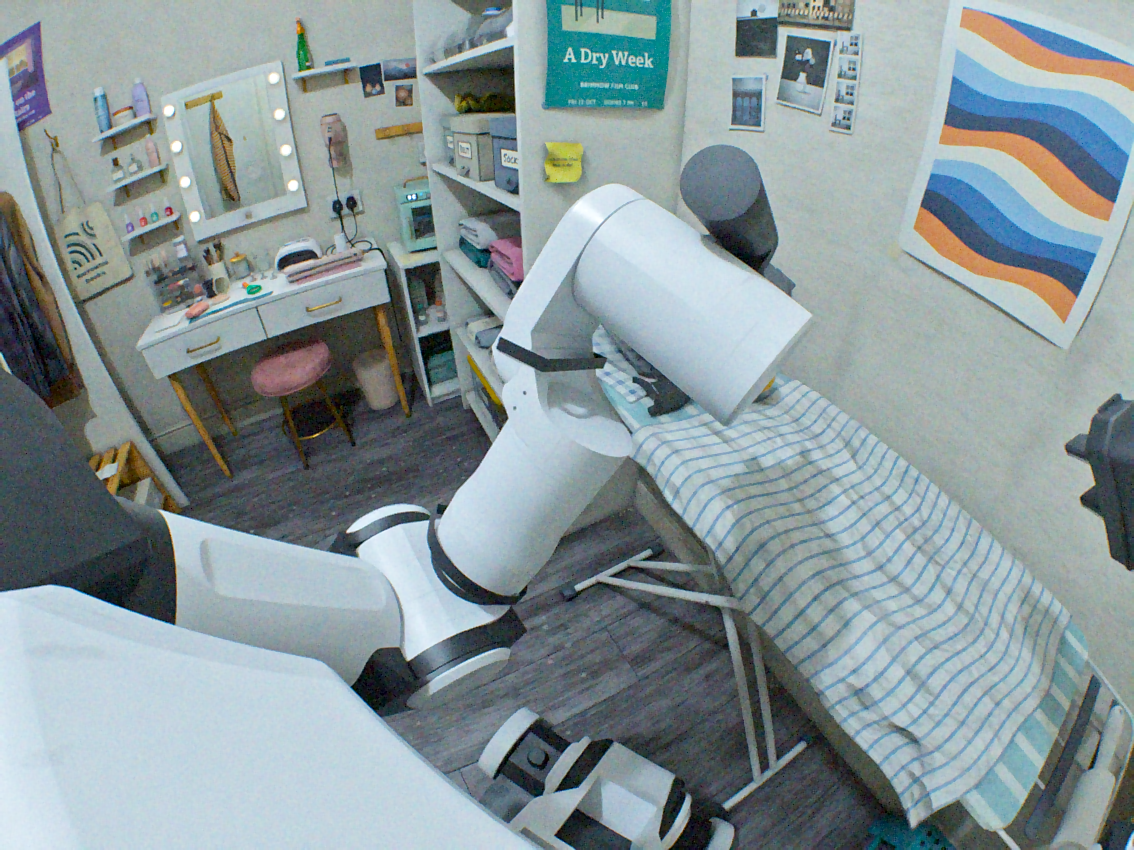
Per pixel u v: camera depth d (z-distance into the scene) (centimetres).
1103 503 16.5
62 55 64.4
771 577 46.5
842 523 51.7
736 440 63.9
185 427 180.4
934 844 52.1
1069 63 20.8
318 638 18.7
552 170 78.1
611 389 73.5
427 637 24.6
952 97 37.4
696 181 16.8
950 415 55.5
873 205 56.4
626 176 86.4
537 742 84.9
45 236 76.9
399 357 223.5
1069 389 36.7
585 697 111.3
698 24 68.3
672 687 112.6
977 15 27.7
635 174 87.0
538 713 107.8
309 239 159.0
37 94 65.7
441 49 102.4
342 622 20.5
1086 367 33.8
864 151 53.7
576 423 23.1
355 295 153.5
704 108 77.7
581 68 67.5
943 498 52.8
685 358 18.4
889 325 61.4
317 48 124.0
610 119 77.0
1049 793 20.4
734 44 64.2
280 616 17.0
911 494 54.5
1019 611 37.8
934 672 35.0
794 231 71.9
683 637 124.3
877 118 49.2
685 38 71.5
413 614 25.4
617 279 19.1
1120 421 14.8
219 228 142.3
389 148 163.8
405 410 199.3
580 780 48.1
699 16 67.0
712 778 92.0
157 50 89.8
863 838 71.6
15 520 6.3
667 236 18.5
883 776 76.8
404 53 141.5
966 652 35.8
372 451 185.4
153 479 139.8
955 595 41.6
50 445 9.2
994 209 39.4
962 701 31.7
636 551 148.6
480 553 25.0
